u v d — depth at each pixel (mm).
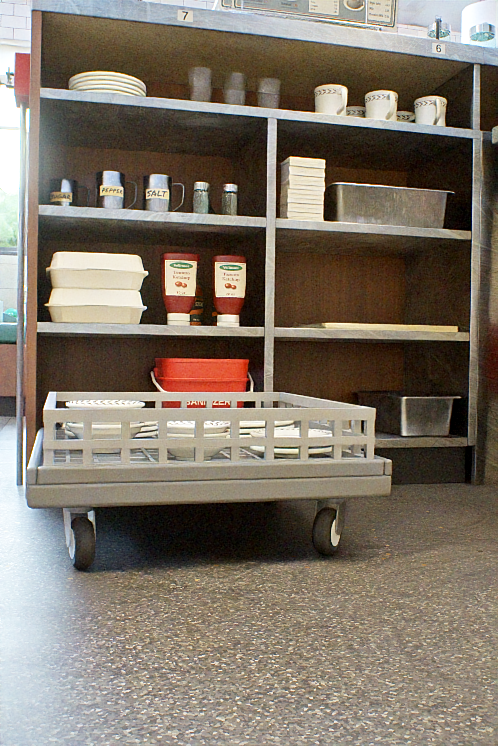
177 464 1083
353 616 909
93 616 895
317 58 1840
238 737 612
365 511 1537
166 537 1294
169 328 1670
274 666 757
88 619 884
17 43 4656
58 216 1611
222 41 1747
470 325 1851
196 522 1414
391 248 2018
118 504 1061
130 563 1128
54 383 1972
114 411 1076
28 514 1457
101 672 735
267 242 1717
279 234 1817
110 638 825
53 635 830
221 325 1777
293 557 1176
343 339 1858
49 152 1951
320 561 1155
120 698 679
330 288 2152
